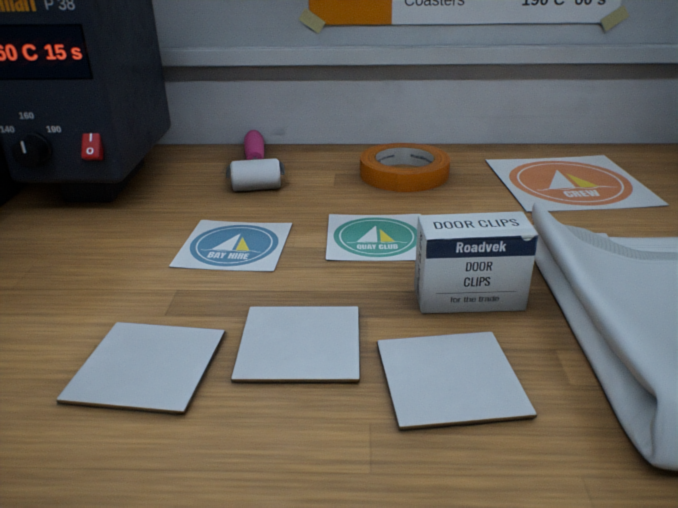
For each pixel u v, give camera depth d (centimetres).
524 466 37.7
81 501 35.9
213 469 37.9
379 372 45.7
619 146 89.1
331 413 42.0
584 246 58.8
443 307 52.0
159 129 80.2
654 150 87.4
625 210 69.9
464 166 82.8
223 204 72.9
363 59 84.3
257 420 41.5
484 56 83.6
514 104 88.5
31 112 64.2
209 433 40.5
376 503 35.5
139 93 73.0
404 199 73.5
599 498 35.6
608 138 90.5
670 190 74.8
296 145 91.3
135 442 39.9
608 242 61.1
